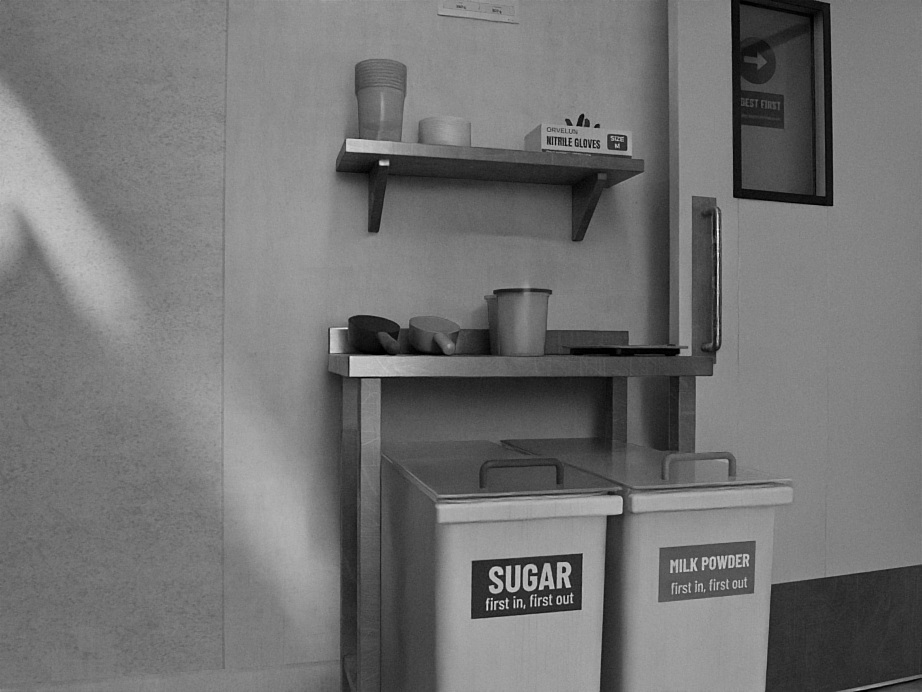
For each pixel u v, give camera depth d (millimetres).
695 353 1868
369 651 1448
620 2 2049
